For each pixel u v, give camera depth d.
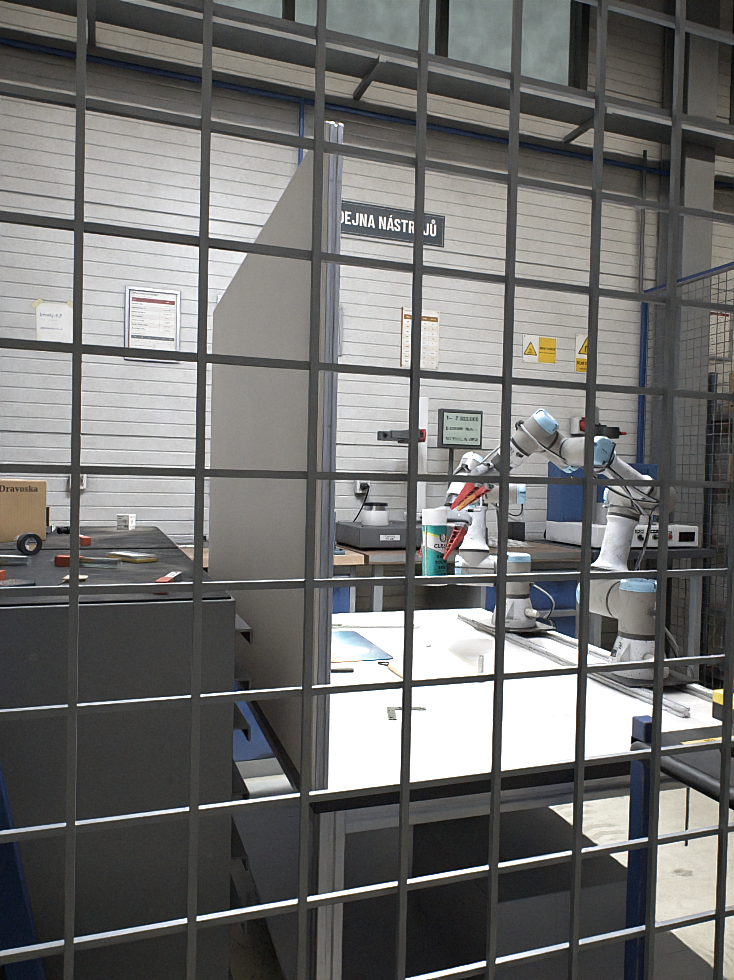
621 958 1.464
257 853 1.915
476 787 1.144
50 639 1.008
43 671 1.006
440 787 1.125
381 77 3.483
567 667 0.396
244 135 0.329
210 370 3.440
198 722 0.326
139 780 1.053
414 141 3.747
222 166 3.431
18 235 3.151
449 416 3.622
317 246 0.337
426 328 3.799
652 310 4.277
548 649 1.913
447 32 3.811
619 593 1.682
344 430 3.669
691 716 1.454
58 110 3.189
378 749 1.239
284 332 1.278
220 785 1.093
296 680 1.156
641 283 4.196
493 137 3.848
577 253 4.094
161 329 3.356
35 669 1.003
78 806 1.027
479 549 2.192
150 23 3.105
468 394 3.894
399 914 0.362
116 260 3.286
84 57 0.302
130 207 3.301
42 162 3.173
